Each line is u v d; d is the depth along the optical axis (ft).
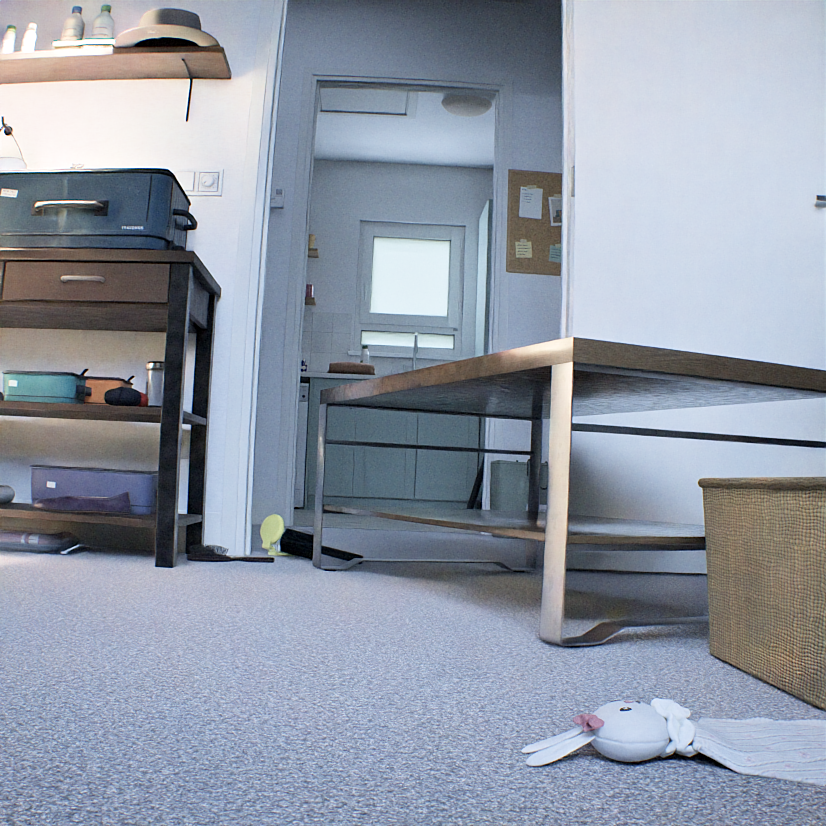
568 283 9.531
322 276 24.910
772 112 8.910
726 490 4.263
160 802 2.152
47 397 7.736
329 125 22.407
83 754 2.466
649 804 2.287
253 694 3.408
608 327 9.153
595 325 9.180
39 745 2.493
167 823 2.015
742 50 9.000
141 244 7.828
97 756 2.464
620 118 9.232
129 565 7.610
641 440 9.029
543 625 4.822
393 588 7.137
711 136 9.031
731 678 3.932
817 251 8.758
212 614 5.307
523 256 15.422
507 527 5.400
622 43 9.265
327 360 24.788
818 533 3.311
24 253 7.661
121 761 2.446
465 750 2.803
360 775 2.506
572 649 4.684
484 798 2.345
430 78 15.531
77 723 2.777
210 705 3.187
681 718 2.677
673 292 9.039
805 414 8.709
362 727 3.031
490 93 15.689
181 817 2.065
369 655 4.342
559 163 15.582
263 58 9.445
